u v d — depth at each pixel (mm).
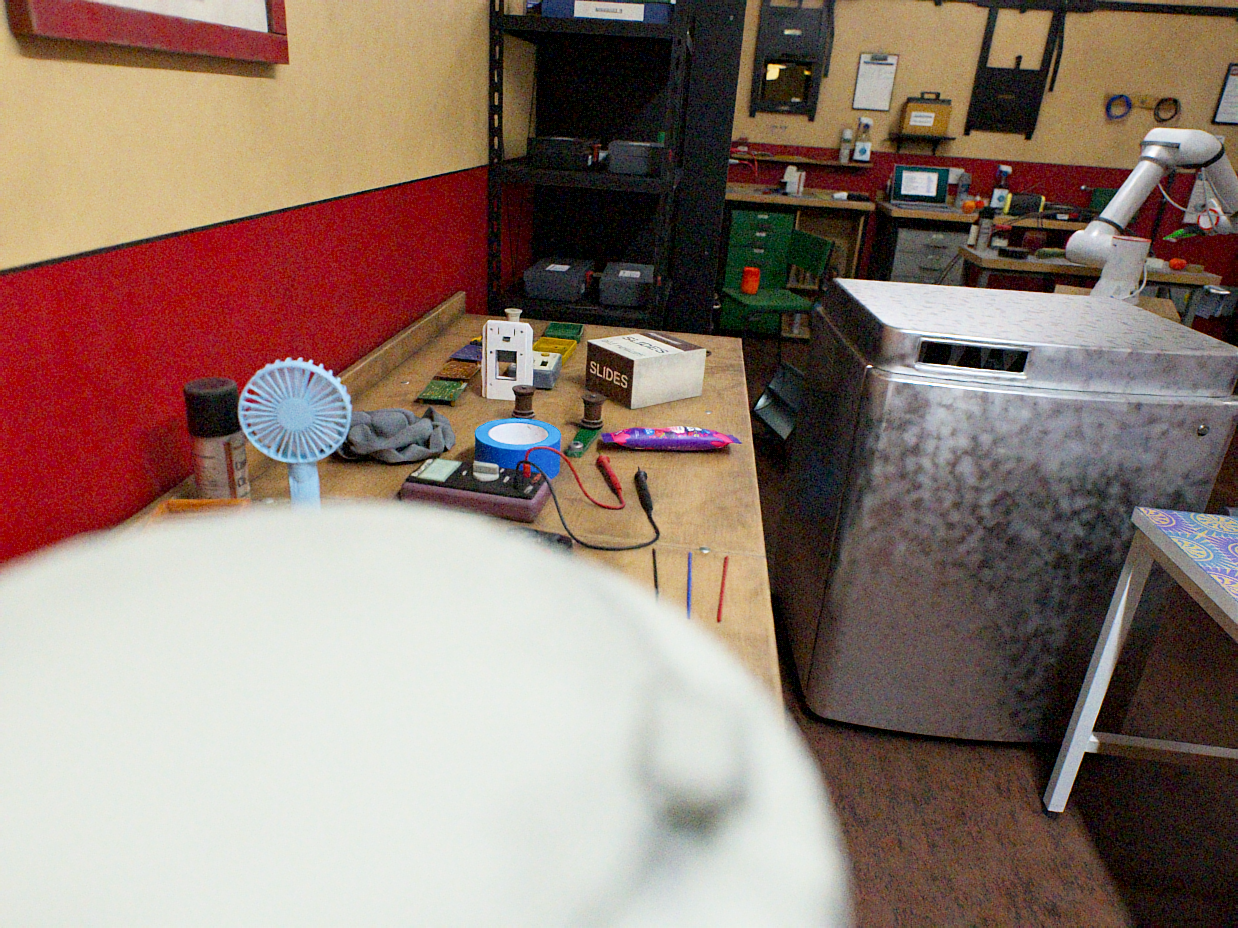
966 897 1574
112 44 719
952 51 4905
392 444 1112
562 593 162
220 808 108
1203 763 1674
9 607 146
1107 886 1618
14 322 670
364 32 1267
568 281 2242
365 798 111
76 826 104
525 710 129
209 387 817
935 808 1776
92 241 747
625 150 2099
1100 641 1621
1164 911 1573
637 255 2725
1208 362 1617
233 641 140
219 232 941
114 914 94
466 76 1800
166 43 786
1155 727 2067
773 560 2728
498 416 1301
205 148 899
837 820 1728
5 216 651
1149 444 1642
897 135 4955
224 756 116
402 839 106
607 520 997
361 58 1266
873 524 1758
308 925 94
